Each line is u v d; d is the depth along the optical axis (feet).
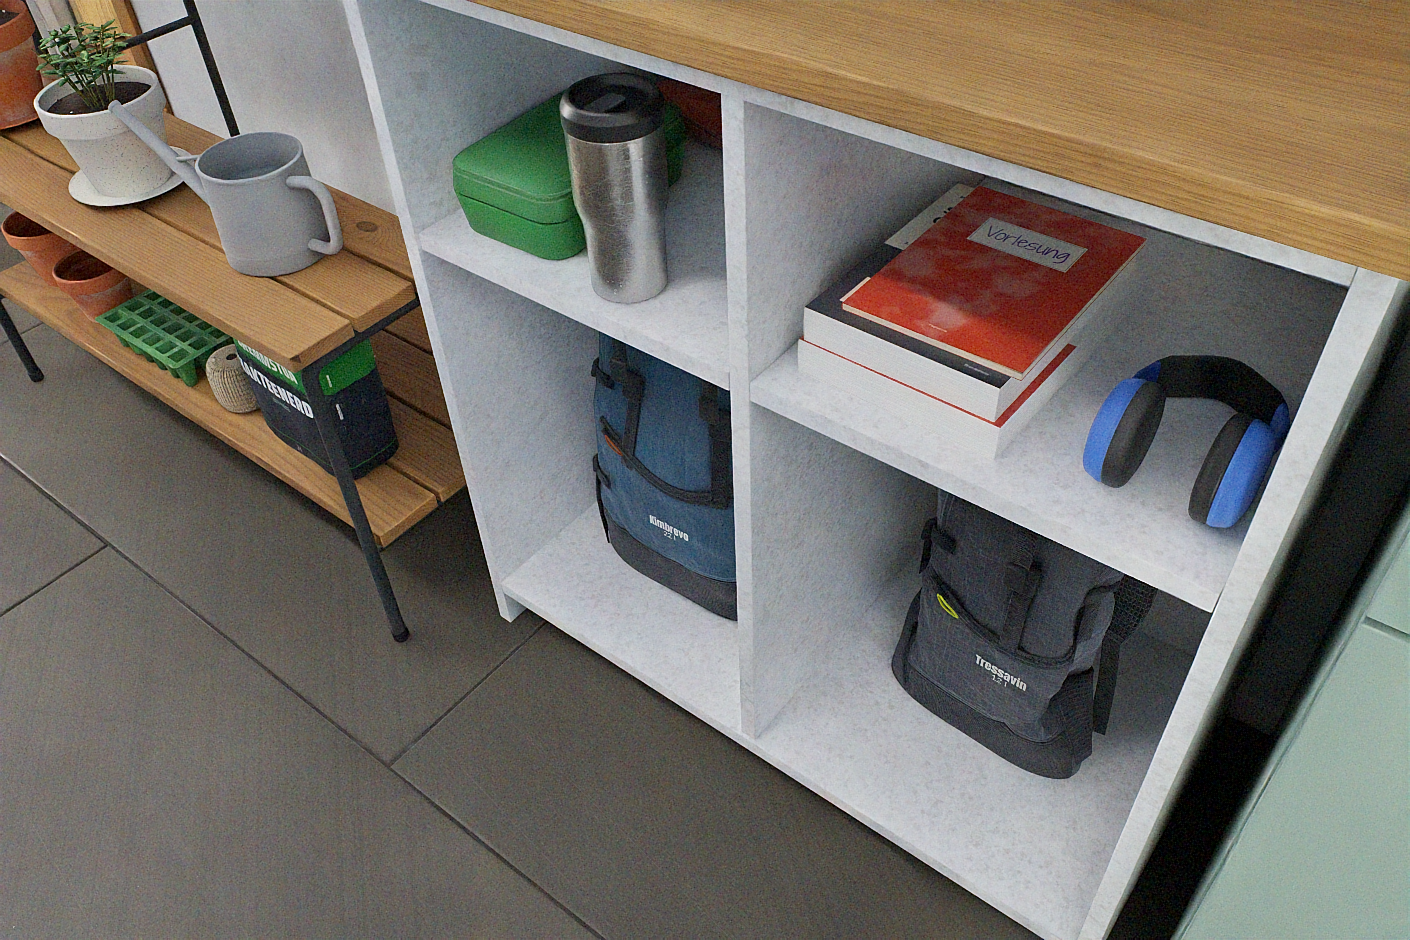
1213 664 2.458
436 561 5.109
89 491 5.543
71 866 4.096
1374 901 2.281
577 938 3.827
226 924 3.913
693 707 4.185
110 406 6.022
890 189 3.129
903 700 4.153
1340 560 3.698
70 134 4.204
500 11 2.700
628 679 4.597
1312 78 2.032
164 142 4.158
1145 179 1.877
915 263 2.894
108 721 4.550
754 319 2.819
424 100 3.346
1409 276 1.703
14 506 5.488
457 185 3.390
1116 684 4.166
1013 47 2.178
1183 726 2.625
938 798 3.860
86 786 4.336
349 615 4.898
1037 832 3.754
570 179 3.251
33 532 5.352
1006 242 2.948
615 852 4.050
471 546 5.168
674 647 4.373
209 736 4.479
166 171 4.528
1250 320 3.030
